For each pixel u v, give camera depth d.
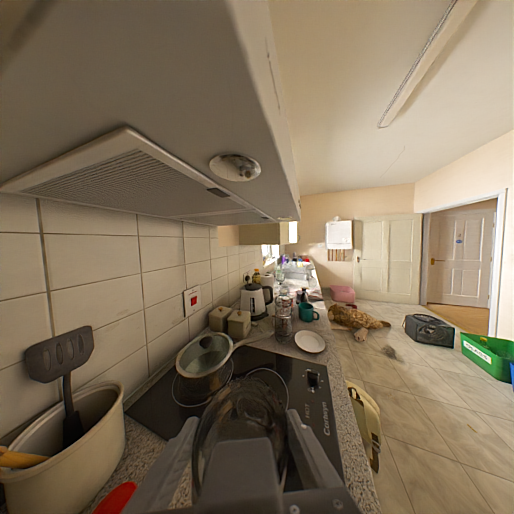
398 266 2.237
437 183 1.853
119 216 0.356
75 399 0.272
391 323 1.739
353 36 0.623
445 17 0.560
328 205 2.671
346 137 1.237
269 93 0.096
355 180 2.136
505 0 0.535
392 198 2.344
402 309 2.081
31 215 0.242
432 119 1.063
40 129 0.099
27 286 0.238
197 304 0.596
